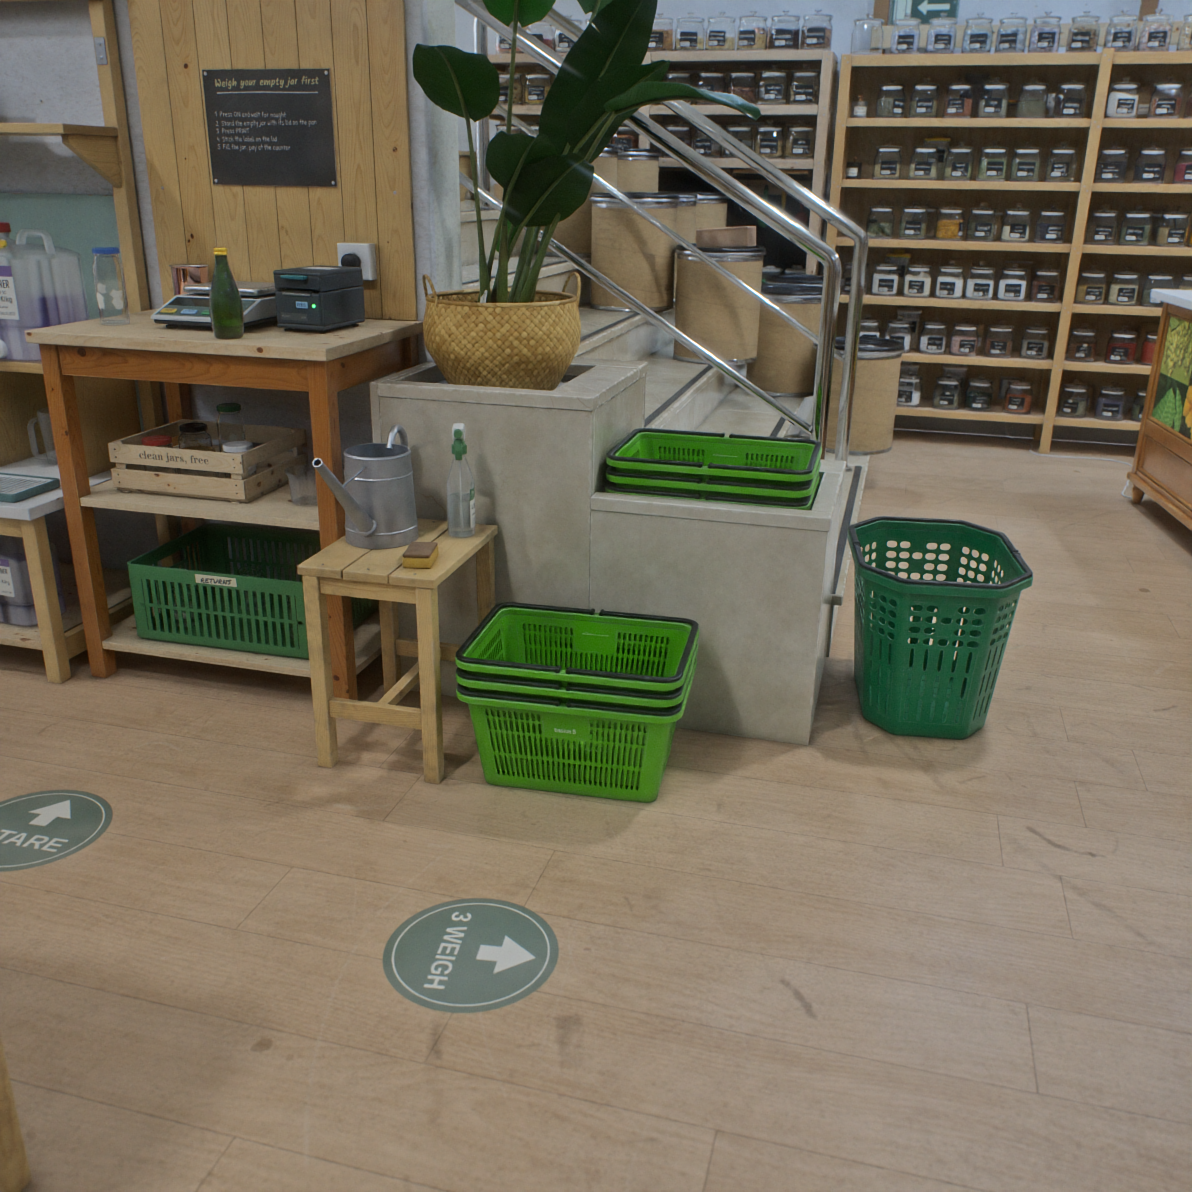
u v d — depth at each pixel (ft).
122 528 10.534
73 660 9.474
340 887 6.519
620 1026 5.486
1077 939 6.172
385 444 7.867
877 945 6.098
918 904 6.450
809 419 16.592
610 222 13.602
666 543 7.994
